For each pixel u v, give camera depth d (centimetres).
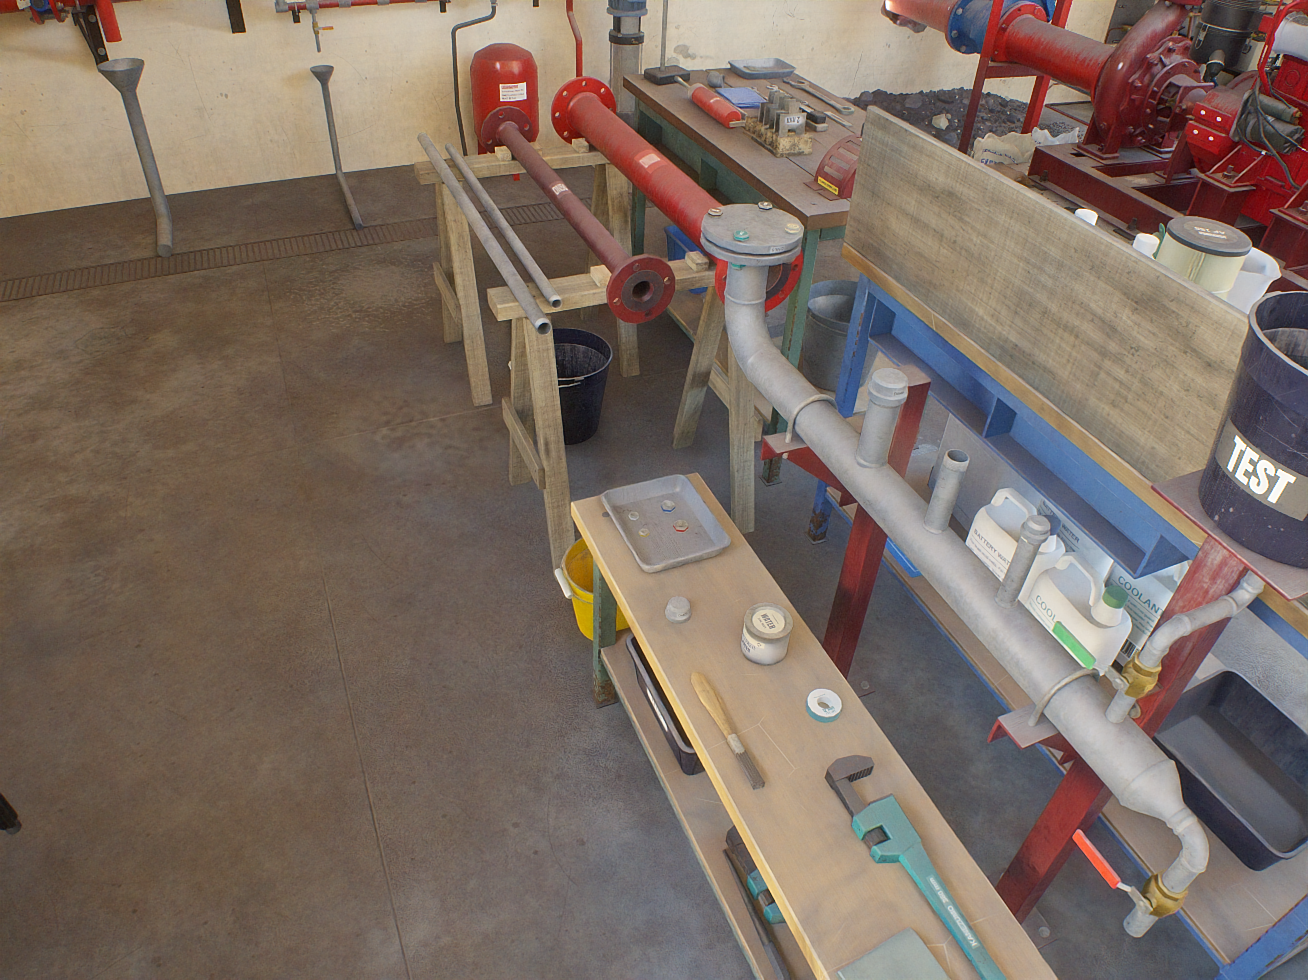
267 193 422.1
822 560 245.9
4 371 299.8
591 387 266.8
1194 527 131.8
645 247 390.8
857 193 191.3
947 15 465.1
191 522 246.6
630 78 291.2
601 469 272.0
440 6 415.2
